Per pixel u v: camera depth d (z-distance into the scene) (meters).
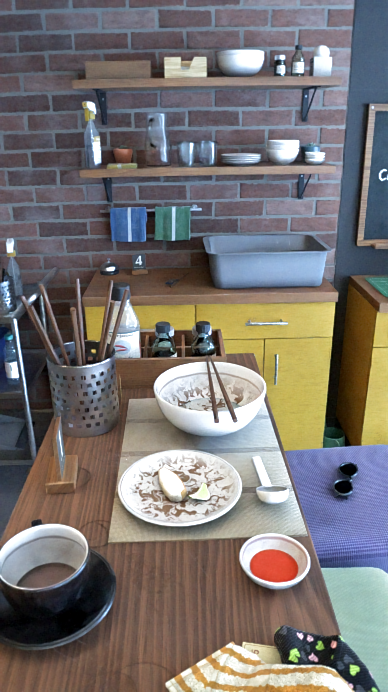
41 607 0.527
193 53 2.176
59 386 0.869
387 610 0.928
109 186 2.366
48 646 0.516
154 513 0.708
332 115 2.277
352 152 2.334
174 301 2.129
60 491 0.761
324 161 2.349
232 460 0.829
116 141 2.302
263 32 2.153
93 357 0.959
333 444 2.529
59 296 2.560
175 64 1.983
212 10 2.120
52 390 0.891
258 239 2.421
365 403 2.356
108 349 0.901
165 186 2.377
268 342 2.230
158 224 2.372
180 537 0.677
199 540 0.673
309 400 2.337
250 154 2.249
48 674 0.508
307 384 2.307
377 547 1.089
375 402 2.350
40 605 0.525
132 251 2.486
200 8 2.117
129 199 2.394
